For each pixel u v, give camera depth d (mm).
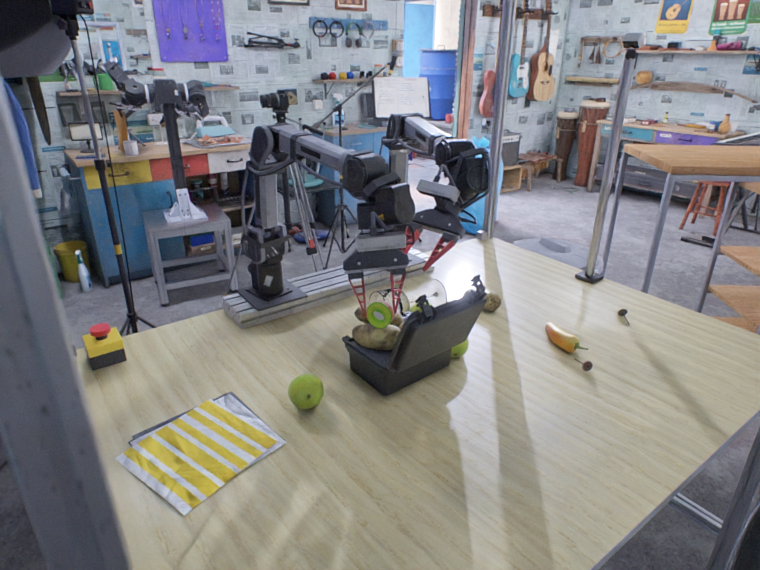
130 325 2353
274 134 1095
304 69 4010
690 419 954
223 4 3507
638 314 1332
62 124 3173
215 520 744
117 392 1017
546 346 1185
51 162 3202
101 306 3006
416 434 912
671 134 4703
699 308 2777
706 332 1249
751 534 727
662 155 2216
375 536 721
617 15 5249
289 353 1150
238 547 704
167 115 2815
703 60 4736
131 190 3126
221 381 1052
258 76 3810
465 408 979
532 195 5358
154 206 3238
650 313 1337
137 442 884
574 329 1258
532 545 710
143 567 676
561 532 729
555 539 719
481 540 716
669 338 1222
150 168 3152
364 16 4175
